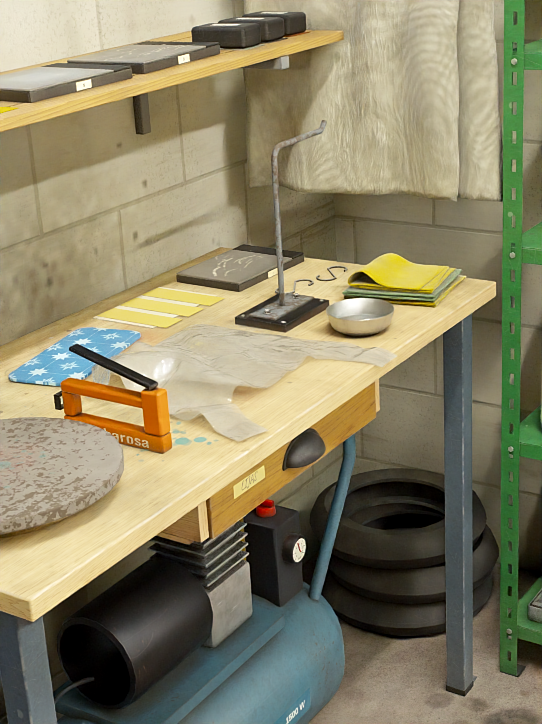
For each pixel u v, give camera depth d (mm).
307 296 2195
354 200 2916
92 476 1528
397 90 2271
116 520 1509
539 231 2377
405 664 2669
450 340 2304
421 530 2711
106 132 2252
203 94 2471
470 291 2231
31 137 2099
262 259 2423
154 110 2354
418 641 2745
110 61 1922
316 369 1926
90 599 2408
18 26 2038
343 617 2801
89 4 2167
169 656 1926
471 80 2233
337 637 2267
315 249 2908
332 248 2971
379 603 2752
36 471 1550
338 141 2355
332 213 2948
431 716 2502
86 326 2173
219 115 2525
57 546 1458
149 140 2354
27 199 2112
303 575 3028
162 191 2409
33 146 2106
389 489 3019
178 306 2236
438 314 2127
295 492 2995
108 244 2301
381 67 2262
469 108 2251
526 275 2743
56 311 2211
